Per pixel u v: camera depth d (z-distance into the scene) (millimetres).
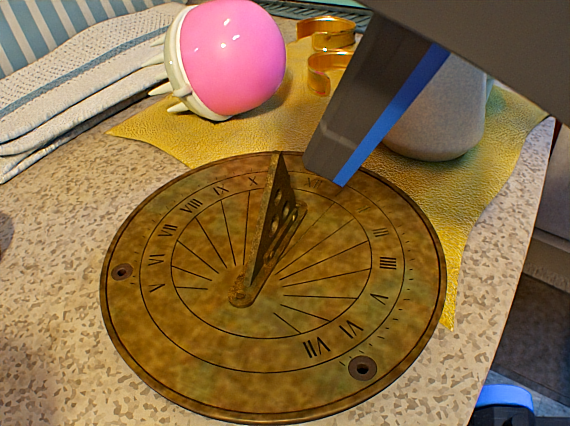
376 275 173
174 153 258
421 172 235
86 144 275
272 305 164
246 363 146
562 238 1419
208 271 178
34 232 211
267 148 258
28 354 156
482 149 251
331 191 212
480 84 211
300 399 136
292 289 170
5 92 311
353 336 153
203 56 229
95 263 193
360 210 201
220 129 277
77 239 206
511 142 257
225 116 277
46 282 185
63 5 399
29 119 264
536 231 1453
